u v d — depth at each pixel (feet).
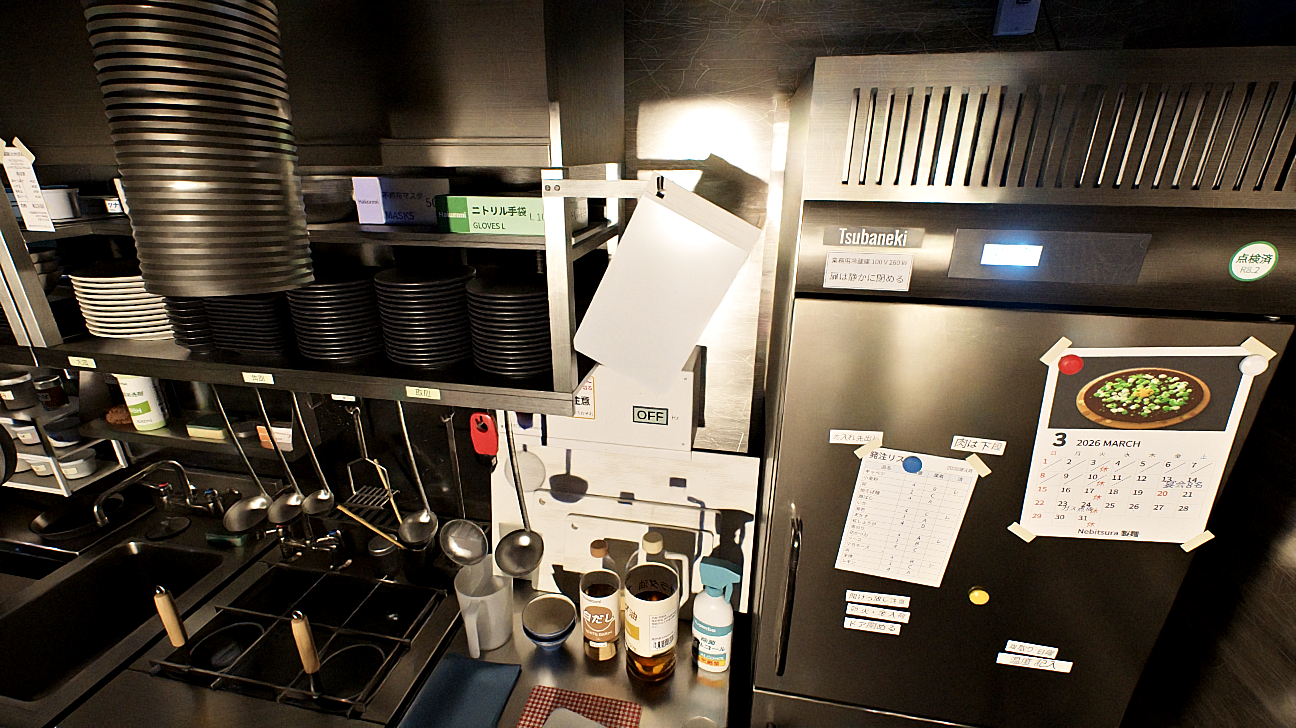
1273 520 2.478
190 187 1.845
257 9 1.895
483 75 2.416
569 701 3.540
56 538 4.948
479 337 2.842
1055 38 3.538
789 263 2.979
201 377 3.215
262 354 3.239
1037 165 2.257
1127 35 3.745
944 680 3.217
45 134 2.874
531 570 3.432
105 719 3.419
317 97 2.597
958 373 2.590
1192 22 3.172
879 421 2.747
